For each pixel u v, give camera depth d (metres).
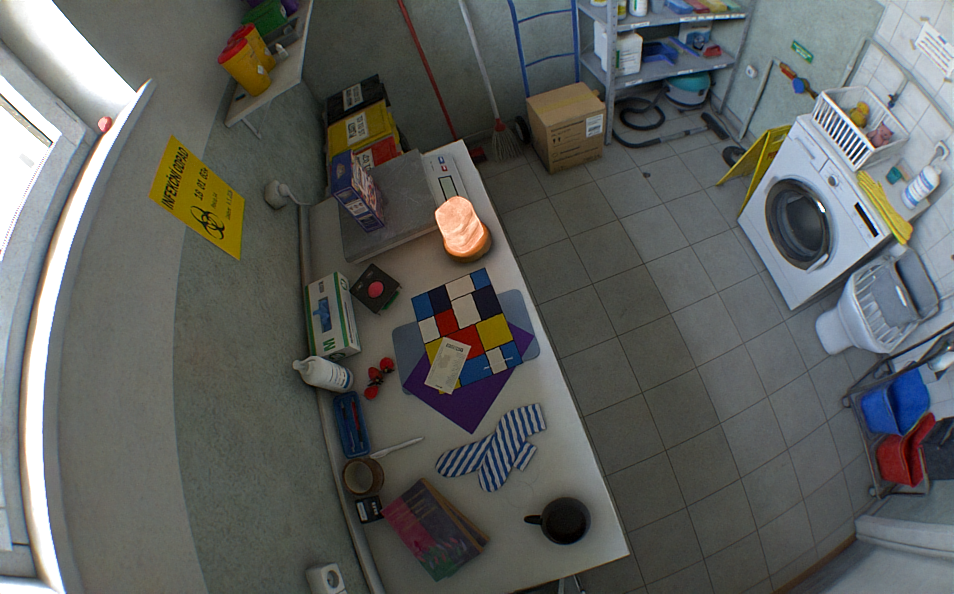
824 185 1.065
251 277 0.793
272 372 0.755
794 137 1.117
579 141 1.943
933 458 0.710
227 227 0.741
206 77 0.725
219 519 0.431
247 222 0.835
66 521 0.160
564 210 2.046
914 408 0.997
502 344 0.900
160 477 0.360
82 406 0.270
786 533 1.207
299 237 1.103
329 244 1.127
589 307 1.823
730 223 1.828
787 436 1.385
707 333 1.656
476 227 0.931
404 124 2.045
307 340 0.960
